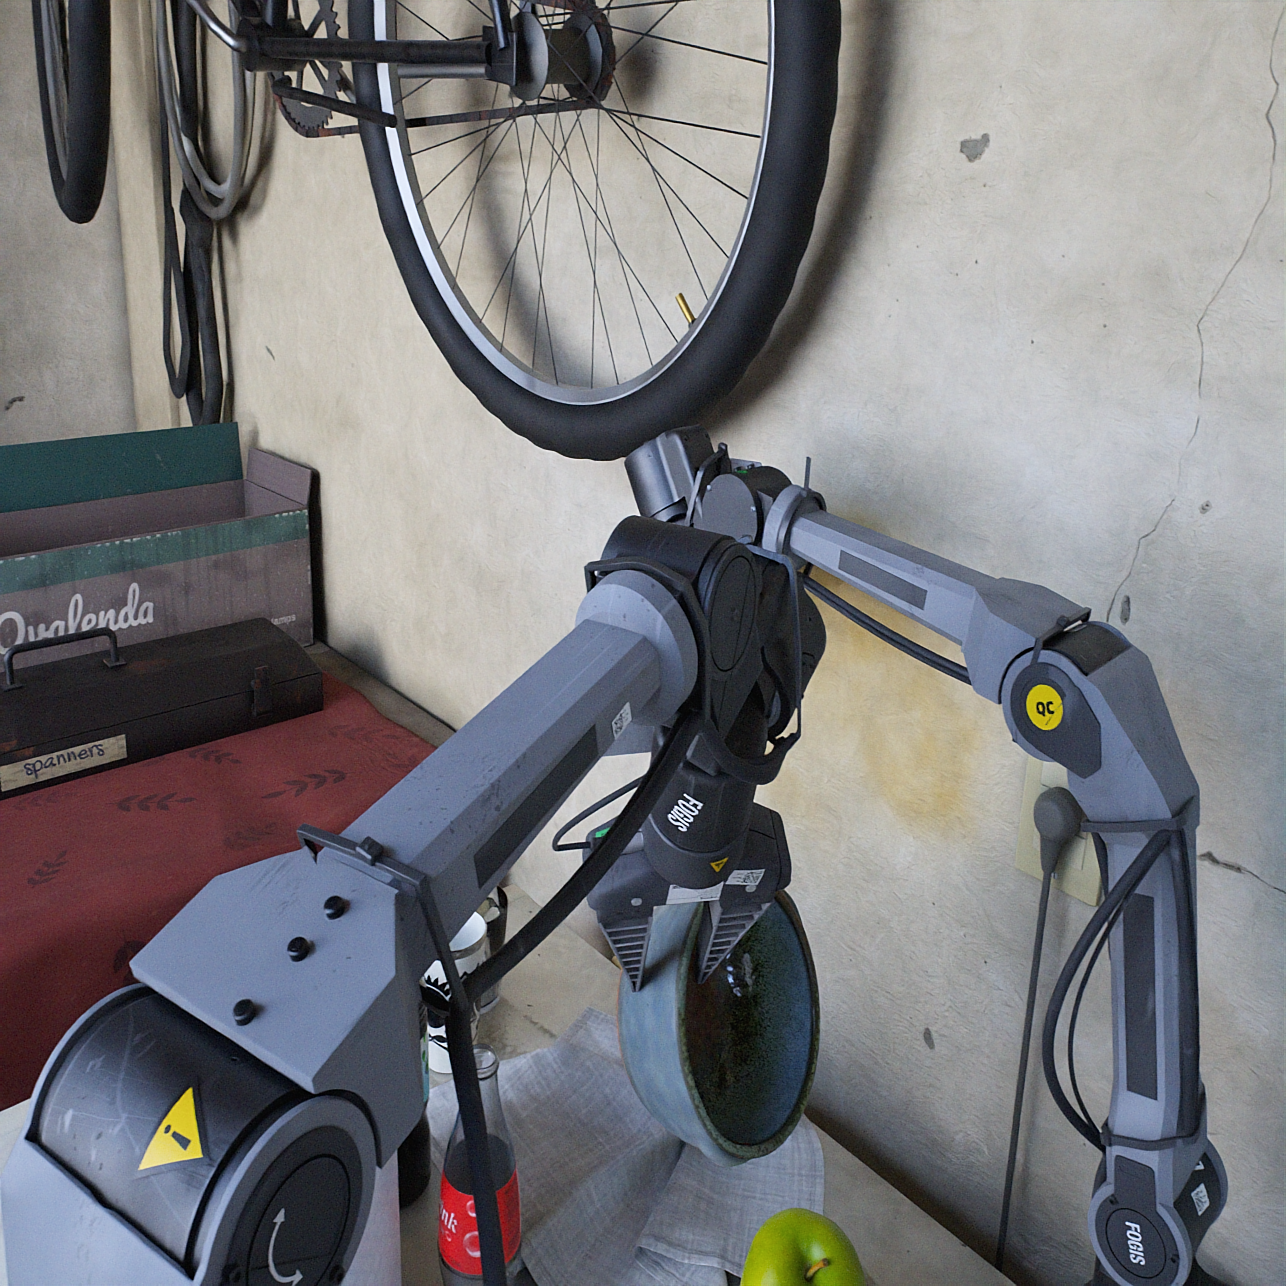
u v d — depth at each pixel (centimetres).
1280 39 73.3
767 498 83.3
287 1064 29.5
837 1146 100.4
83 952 117.6
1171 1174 68.4
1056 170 85.7
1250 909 82.6
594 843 59.1
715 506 85.9
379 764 152.2
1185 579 82.8
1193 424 80.8
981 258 91.4
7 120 219.5
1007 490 92.6
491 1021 113.3
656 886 59.5
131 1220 28.5
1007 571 93.7
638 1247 89.0
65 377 235.9
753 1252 78.7
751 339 99.9
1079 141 84.1
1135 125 80.9
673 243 117.6
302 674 163.7
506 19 104.1
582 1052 103.5
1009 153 88.4
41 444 176.7
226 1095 29.4
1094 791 67.5
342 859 35.2
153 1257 27.7
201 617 176.1
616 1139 99.6
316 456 187.7
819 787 113.0
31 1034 115.5
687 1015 78.2
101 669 150.9
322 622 195.1
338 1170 30.4
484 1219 33.3
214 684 155.6
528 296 137.7
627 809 44.9
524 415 121.5
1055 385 88.2
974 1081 103.7
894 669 103.9
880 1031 111.5
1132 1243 70.1
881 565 77.4
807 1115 121.1
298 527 185.3
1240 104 75.6
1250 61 74.8
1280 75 73.6
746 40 106.5
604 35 108.9
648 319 122.1
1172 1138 68.1
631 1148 93.3
